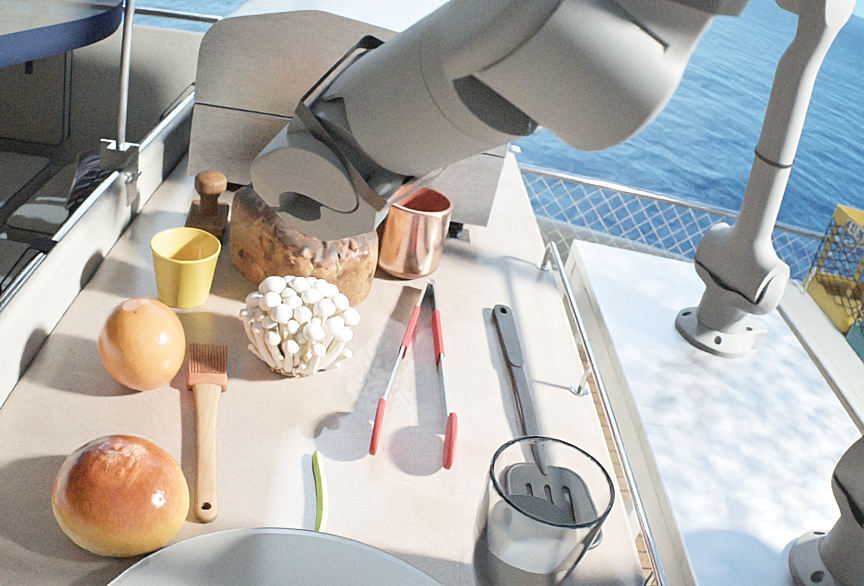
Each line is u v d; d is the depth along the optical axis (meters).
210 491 0.518
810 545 0.586
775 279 0.830
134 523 0.440
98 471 0.447
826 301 2.127
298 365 0.642
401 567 0.485
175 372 0.595
